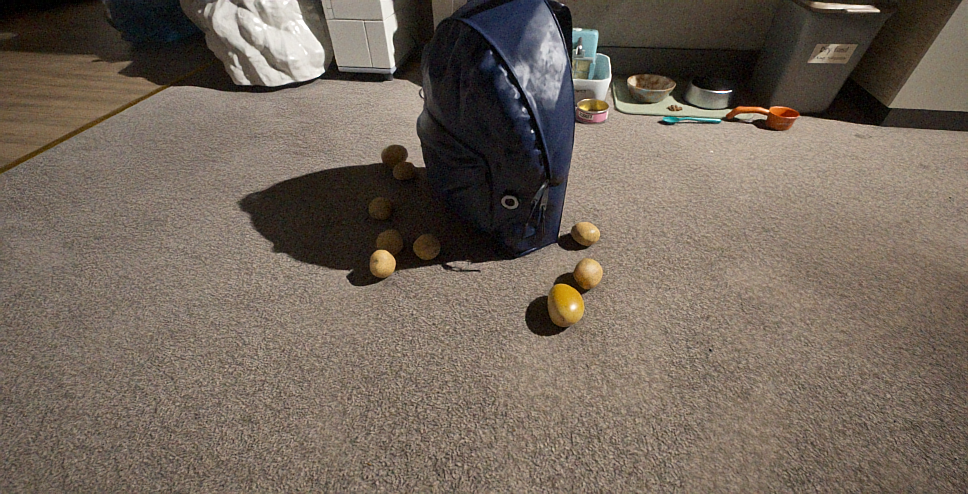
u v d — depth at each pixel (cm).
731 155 97.9
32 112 128.7
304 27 131.2
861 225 77.9
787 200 84.3
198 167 100.9
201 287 70.8
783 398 53.2
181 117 122.8
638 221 80.7
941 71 96.0
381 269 67.8
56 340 63.4
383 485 47.0
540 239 72.7
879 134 103.4
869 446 48.6
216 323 64.9
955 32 90.8
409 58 154.9
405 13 139.6
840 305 64.1
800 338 59.9
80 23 211.9
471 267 72.6
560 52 56.0
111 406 55.1
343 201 88.5
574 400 53.8
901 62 100.8
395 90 133.6
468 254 75.1
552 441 50.1
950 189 85.5
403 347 60.7
